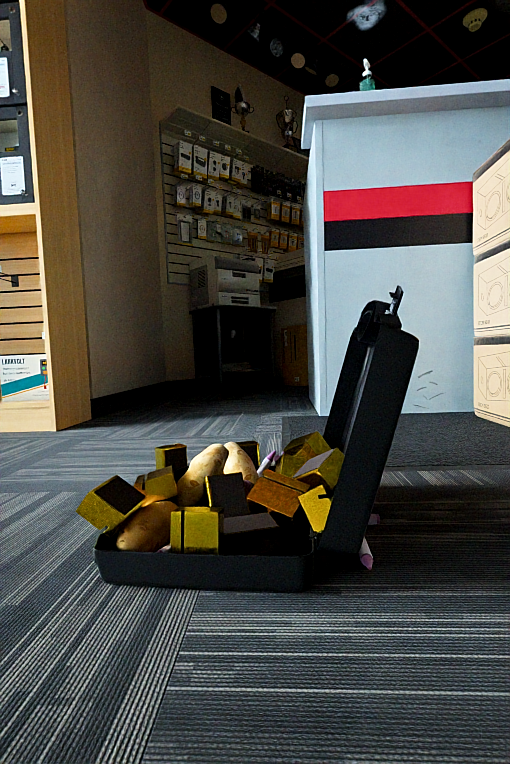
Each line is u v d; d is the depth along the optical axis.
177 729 0.323
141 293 2.818
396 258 1.701
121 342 2.437
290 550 0.602
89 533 0.695
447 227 1.668
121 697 0.355
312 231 1.906
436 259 1.692
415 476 0.934
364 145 1.634
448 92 1.498
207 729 0.322
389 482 0.899
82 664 0.396
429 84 4.186
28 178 1.664
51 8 1.809
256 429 1.593
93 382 2.060
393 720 0.323
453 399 1.788
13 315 2.011
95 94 2.198
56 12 1.850
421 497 0.801
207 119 3.182
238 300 3.252
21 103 1.648
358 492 0.472
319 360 1.794
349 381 0.851
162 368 3.250
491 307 1.514
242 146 3.554
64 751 0.308
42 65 1.723
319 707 0.338
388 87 4.208
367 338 0.617
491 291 1.511
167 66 3.269
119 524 0.567
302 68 3.876
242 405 2.363
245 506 0.666
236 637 0.425
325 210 1.686
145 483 0.665
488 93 1.498
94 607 0.486
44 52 1.741
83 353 1.992
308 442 0.791
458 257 1.685
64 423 1.798
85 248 2.024
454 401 1.789
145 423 1.848
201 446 1.331
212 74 3.543
